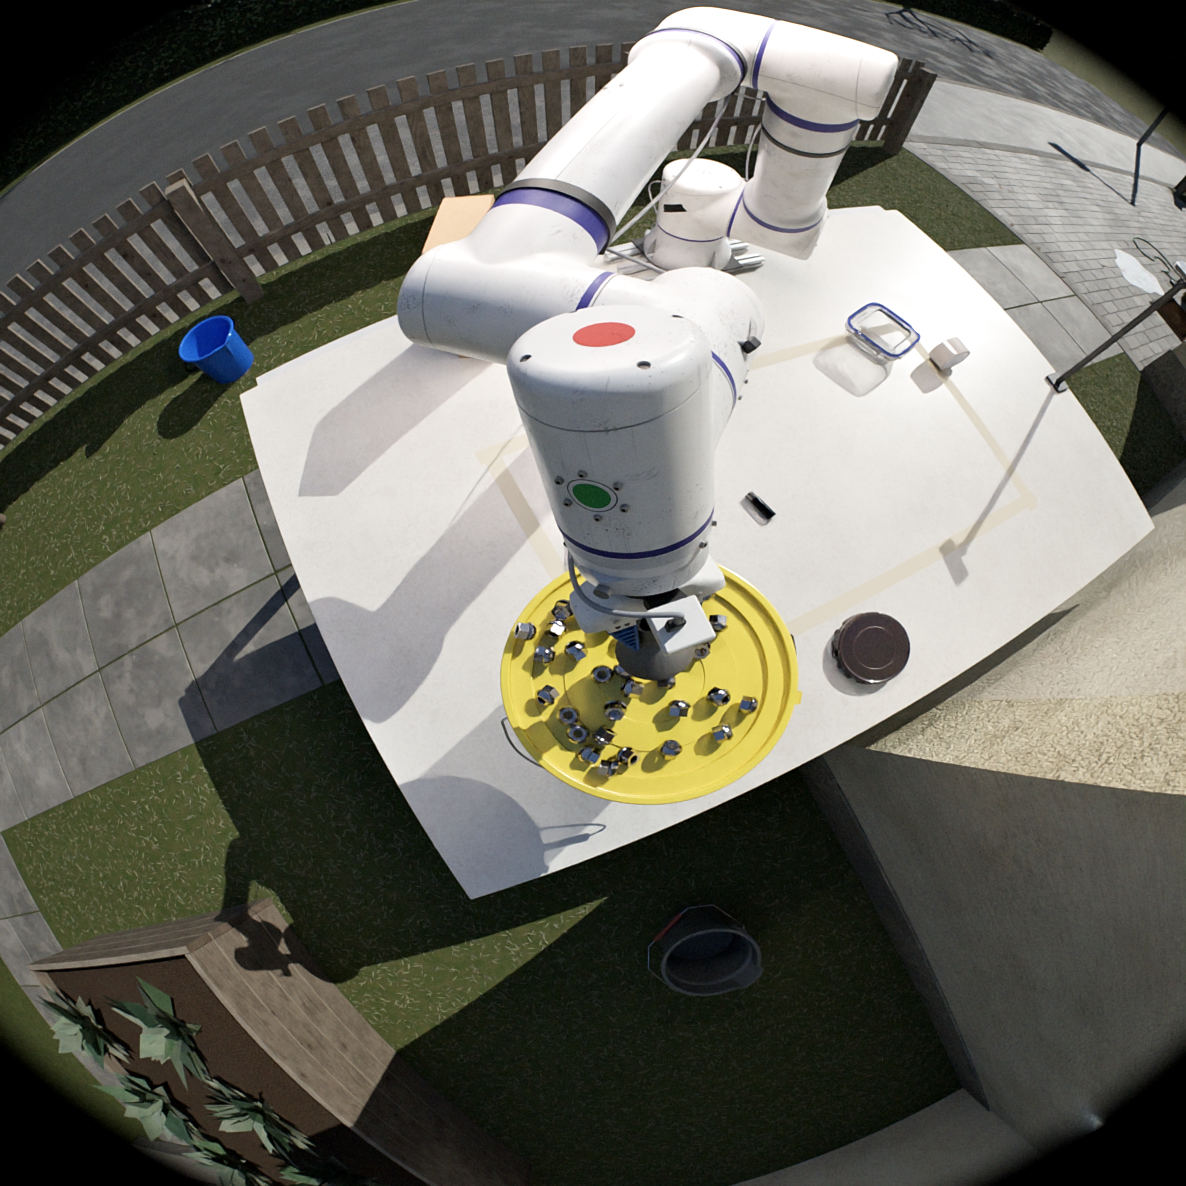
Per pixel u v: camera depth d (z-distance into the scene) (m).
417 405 1.123
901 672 1.021
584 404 0.250
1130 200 2.892
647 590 0.388
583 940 1.684
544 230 0.353
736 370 0.343
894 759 1.085
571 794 0.972
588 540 0.347
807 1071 1.525
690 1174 1.350
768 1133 1.426
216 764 1.782
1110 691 0.709
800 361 1.159
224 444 2.045
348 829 1.752
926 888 1.191
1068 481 1.119
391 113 1.544
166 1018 0.959
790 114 0.491
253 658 1.864
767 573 1.058
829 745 0.993
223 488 2.000
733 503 1.085
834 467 1.106
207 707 1.823
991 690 1.099
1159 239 2.744
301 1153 0.946
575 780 0.612
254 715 1.823
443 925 1.685
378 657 1.016
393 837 1.752
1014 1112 0.891
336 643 1.020
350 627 1.027
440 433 1.109
